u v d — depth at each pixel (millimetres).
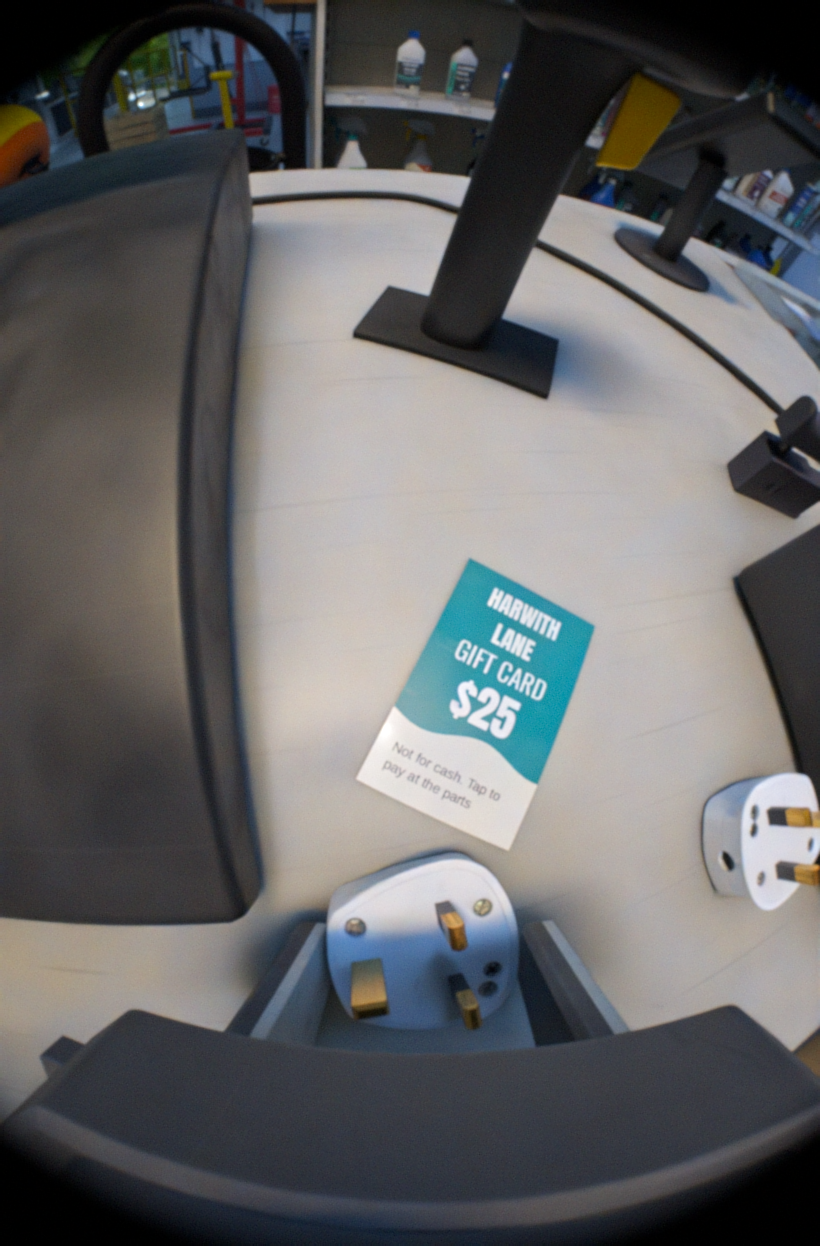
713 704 147
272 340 179
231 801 97
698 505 180
